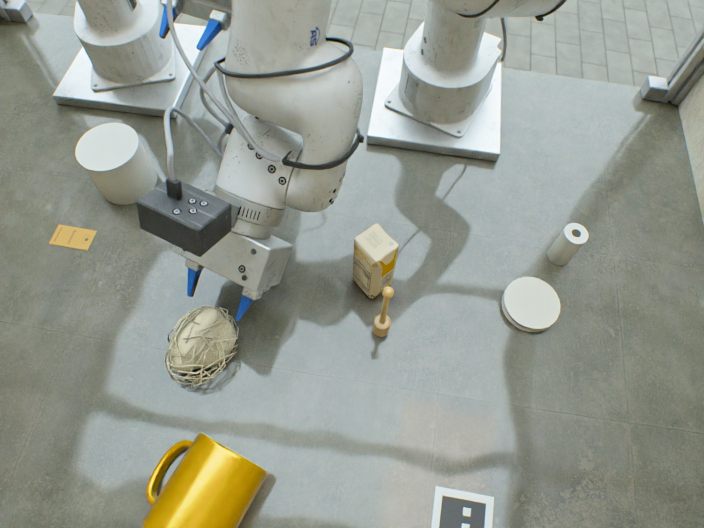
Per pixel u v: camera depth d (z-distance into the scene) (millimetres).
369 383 566
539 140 741
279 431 539
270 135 476
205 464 447
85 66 765
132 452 525
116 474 514
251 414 547
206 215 409
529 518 505
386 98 741
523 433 544
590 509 510
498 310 612
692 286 634
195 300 608
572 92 790
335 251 644
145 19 705
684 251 658
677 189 706
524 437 542
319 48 405
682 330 605
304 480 517
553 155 728
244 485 453
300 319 600
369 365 576
